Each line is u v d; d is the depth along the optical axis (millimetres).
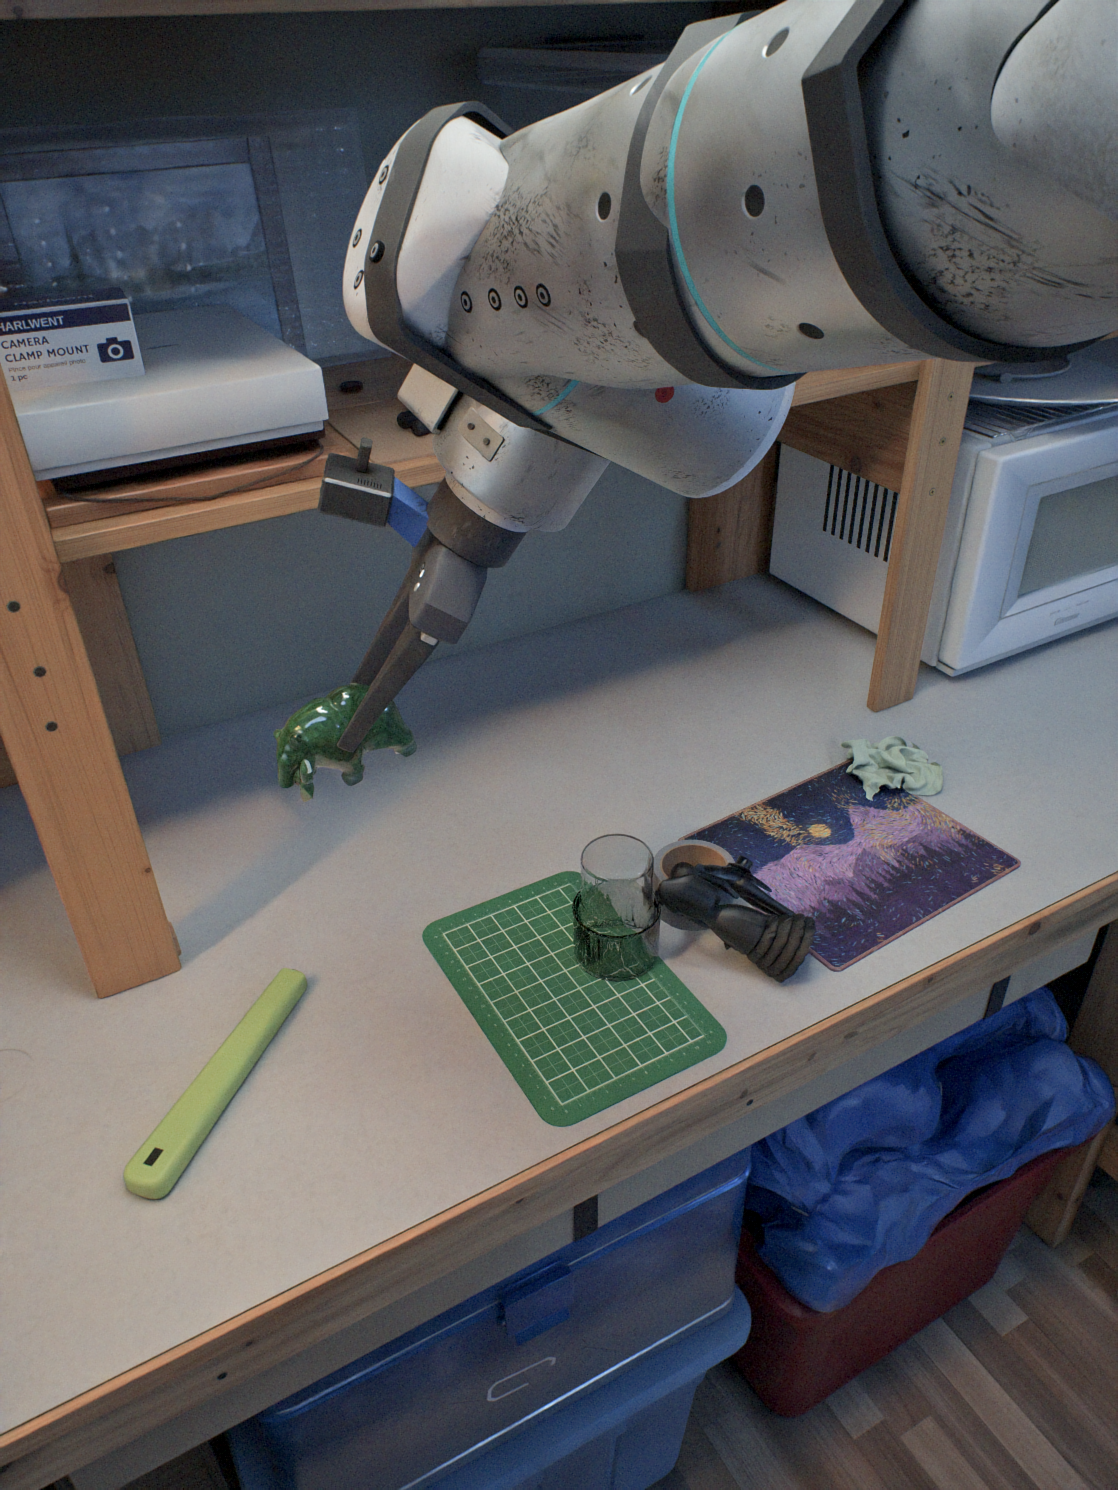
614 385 430
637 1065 918
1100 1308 1745
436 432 655
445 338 469
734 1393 1651
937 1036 1233
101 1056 941
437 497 682
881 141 260
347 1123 879
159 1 651
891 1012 1053
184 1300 761
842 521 1490
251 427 849
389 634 778
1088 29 204
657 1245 1176
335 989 999
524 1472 1213
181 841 1182
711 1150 1101
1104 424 1324
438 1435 1152
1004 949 1052
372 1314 943
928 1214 1370
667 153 324
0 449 737
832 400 1298
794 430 1372
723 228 312
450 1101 895
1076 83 206
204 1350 740
